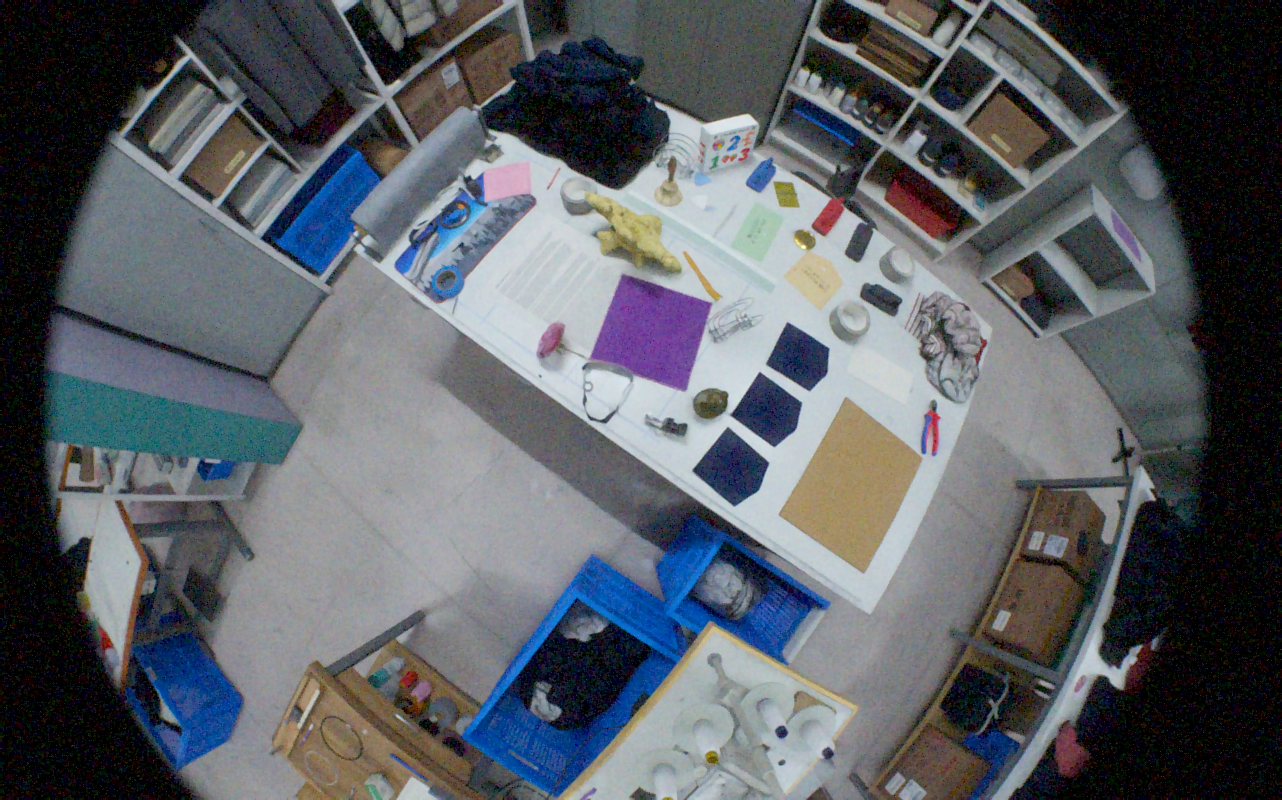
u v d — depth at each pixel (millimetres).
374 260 1023
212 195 1033
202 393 1170
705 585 1210
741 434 931
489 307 990
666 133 1033
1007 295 1800
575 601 1423
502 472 1706
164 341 1062
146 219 760
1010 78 837
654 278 1001
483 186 1057
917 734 1287
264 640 1529
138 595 873
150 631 1181
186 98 671
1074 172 1080
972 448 1708
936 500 1666
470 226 1032
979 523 1638
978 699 1134
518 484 1697
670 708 850
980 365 962
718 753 592
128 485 1622
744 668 867
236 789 1282
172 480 1232
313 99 1060
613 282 999
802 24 1220
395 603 1595
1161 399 1335
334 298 1866
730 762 675
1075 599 1097
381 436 1733
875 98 1499
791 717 729
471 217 1037
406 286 1005
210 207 993
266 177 1200
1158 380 1297
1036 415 1736
